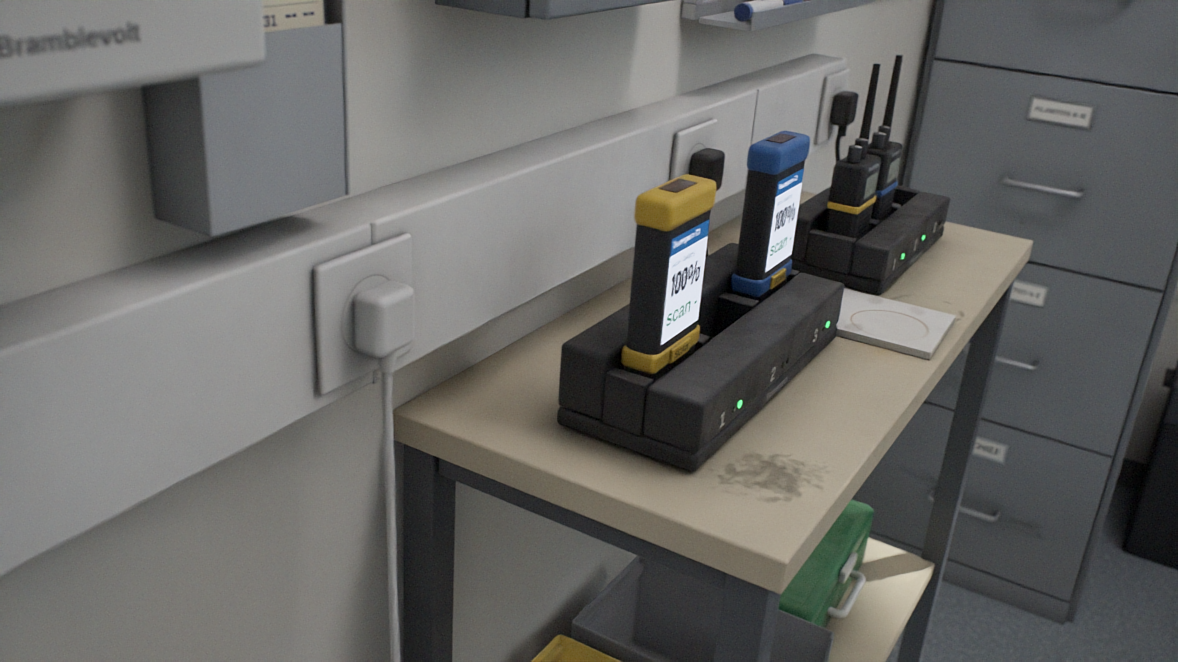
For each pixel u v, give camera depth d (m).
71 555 0.594
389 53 0.708
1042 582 2.029
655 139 0.962
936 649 1.947
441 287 0.741
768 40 1.259
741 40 1.192
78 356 0.505
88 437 0.522
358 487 0.803
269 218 0.593
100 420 0.525
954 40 1.809
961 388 1.370
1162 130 1.690
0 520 0.492
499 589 1.041
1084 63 1.718
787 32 1.304
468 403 0.825
